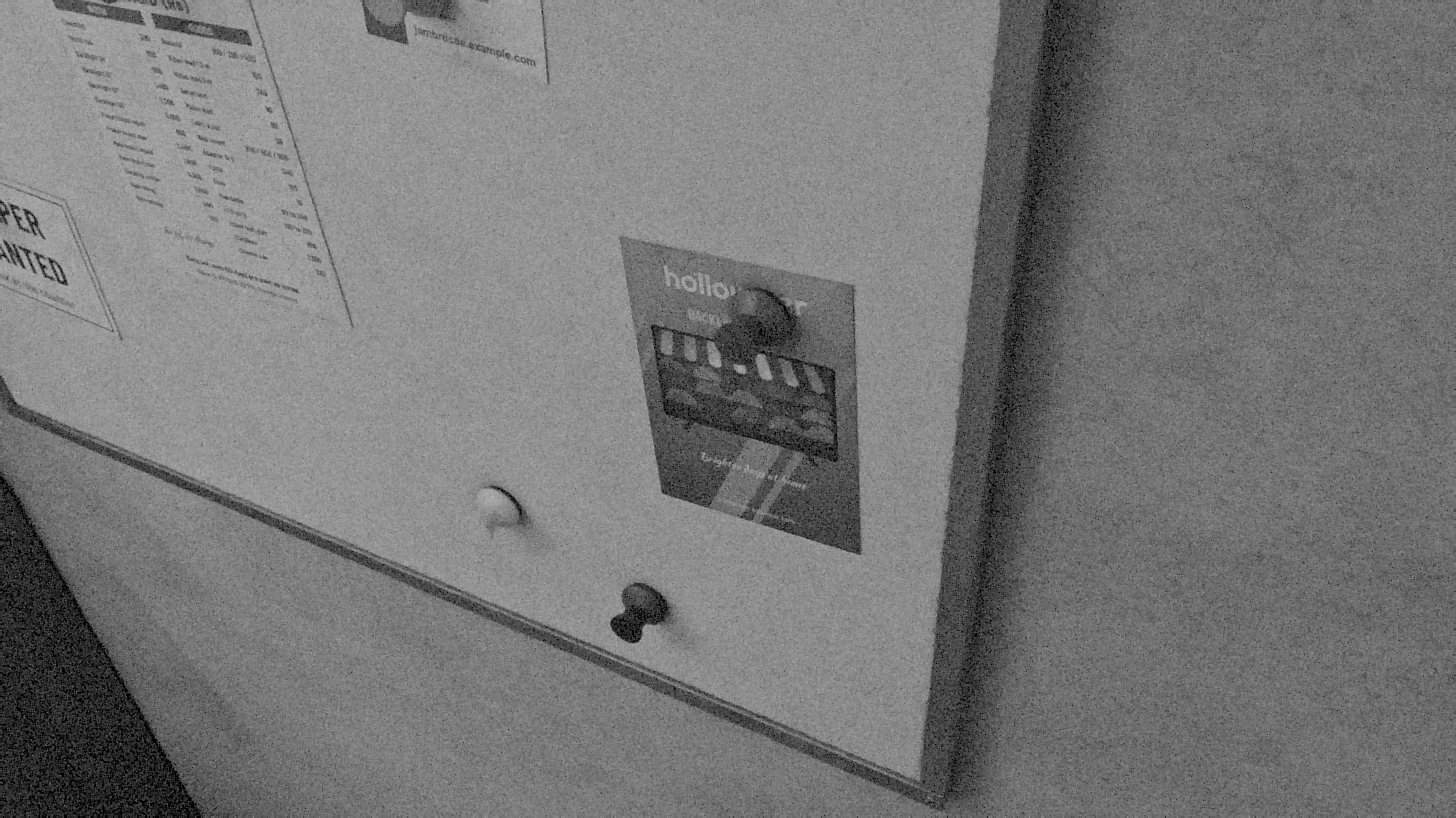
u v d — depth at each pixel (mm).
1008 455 503
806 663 634
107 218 707
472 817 1020
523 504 674
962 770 648
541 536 684
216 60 574
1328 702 498
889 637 588
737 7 423
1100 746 583
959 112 406
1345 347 404
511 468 658
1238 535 471
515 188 529
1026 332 462
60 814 1232
